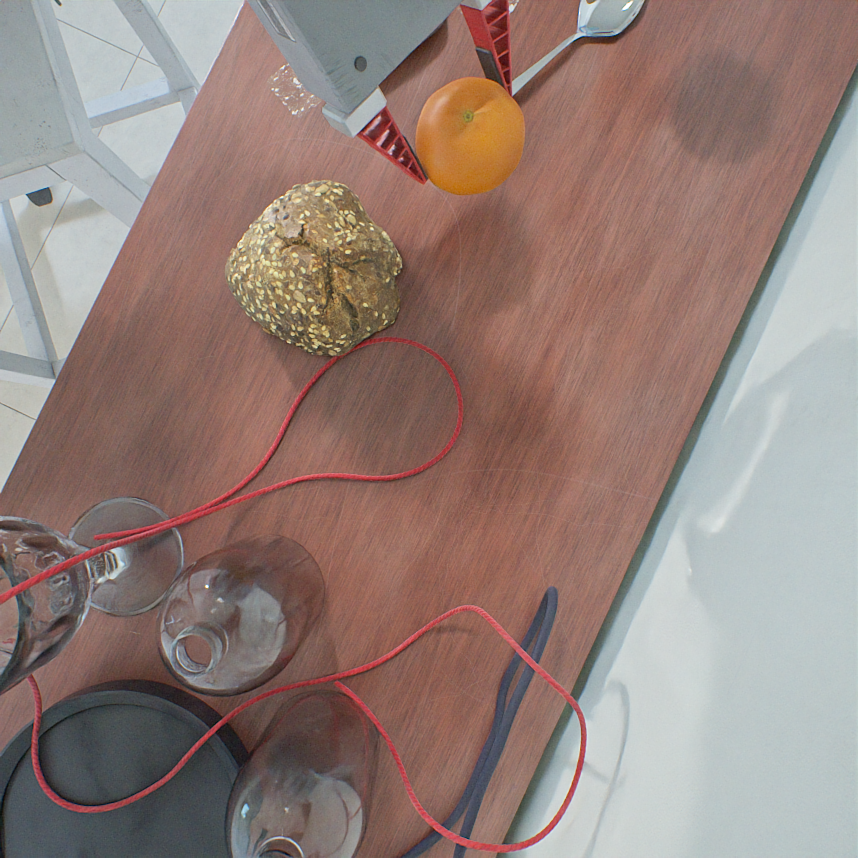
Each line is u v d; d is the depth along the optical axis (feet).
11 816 1.299
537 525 1.376
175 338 1.389
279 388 1.386
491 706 1.362
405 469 1.380
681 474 1.495
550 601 1.181
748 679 0.917
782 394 1.200
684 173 1.406
